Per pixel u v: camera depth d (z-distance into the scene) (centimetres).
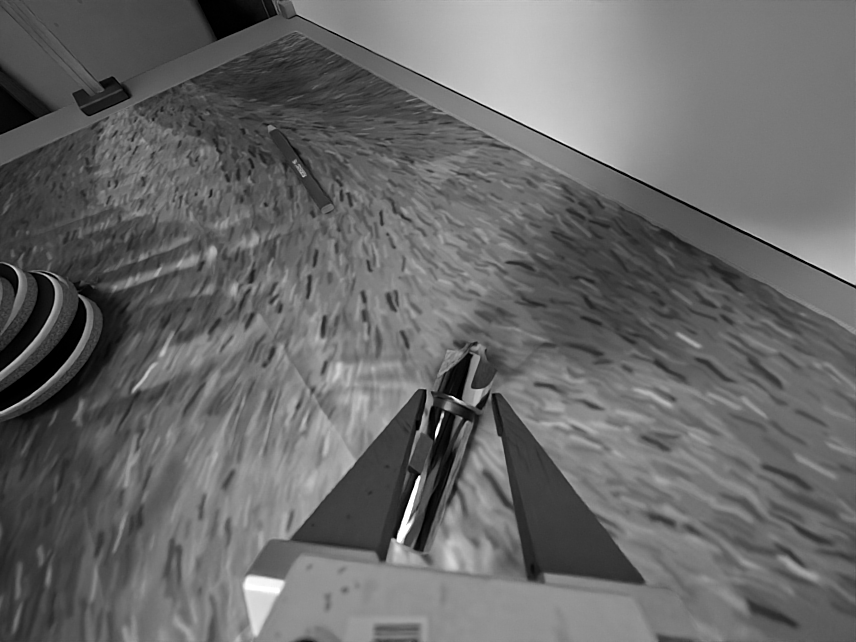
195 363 21.2
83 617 15.1
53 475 18.5
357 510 9.1
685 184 22.7
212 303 23.5
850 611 12.6
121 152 35.2
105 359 22.1
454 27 29.3
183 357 21.5
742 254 21.0
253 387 19.9
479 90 31.7
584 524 8.7
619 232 22.8
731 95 18.0
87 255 27.5
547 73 25.3
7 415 19.1
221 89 40.1
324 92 37.0
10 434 20.1
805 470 14.9
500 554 14.6
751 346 18.0
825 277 19.6
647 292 20.3
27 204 32.3
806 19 14.5
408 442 12.6
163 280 25.2
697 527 14.3
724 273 20.4
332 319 21.7
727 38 16.8
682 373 17.6
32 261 27.9
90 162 34.9
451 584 5.1
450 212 25.5
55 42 36.2
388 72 37.9
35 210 31.6
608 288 20.7
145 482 17.8
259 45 45.7
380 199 27.1
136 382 21.0
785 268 20.2
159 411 19.8
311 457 17.5
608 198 24.5
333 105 35.4
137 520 16.9
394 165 29.1
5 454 19.5
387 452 11.8
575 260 22.0
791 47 15.4
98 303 24.2
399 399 18.6
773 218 20.1
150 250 27.0
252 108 36.9
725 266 20.6
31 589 15.9
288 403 19.2
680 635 6.0
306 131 33.4
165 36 86.6
